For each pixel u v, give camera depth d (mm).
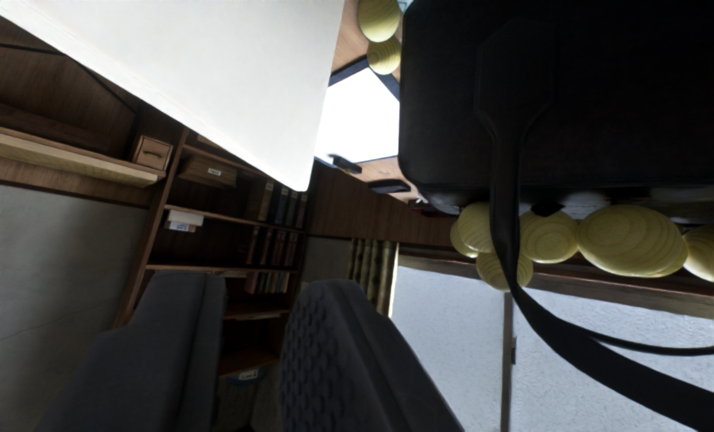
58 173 1076
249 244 1502
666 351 163
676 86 111
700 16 113
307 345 54
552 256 150
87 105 1143
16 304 992
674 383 90
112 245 1206
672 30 116
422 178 168
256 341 1765
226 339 1606
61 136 876
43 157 847
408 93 190
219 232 1576
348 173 632
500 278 171
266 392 1696
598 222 127
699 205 126
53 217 1066
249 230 1547
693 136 106
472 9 176
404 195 914
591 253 130
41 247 1041
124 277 1239
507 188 132
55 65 1071
